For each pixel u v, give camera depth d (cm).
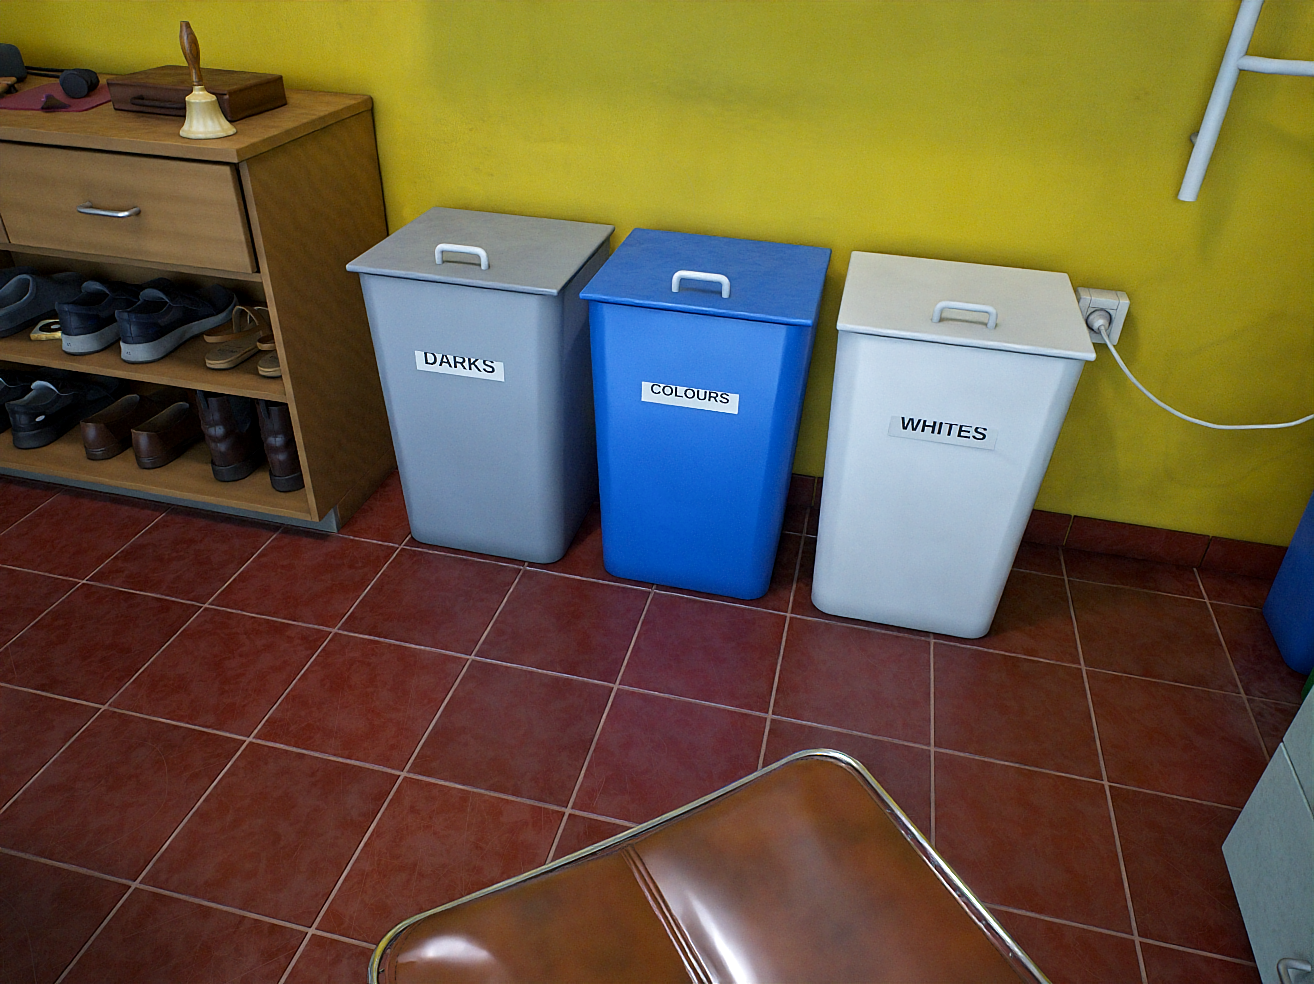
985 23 148.1
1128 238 159.7
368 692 153.5
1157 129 150.2
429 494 179.3
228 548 184.3
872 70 155.3
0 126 149.2
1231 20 140.5
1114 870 129.8
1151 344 168.0
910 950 68.4
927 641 167.6
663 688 156.1
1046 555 190.0
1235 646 168.8
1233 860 117.5
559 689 155.3
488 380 161.5
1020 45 148.5
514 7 163.3
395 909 121.9
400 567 180.8
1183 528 185.1
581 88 167.8
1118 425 177.2
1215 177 151.8
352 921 120.4
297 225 160.5
